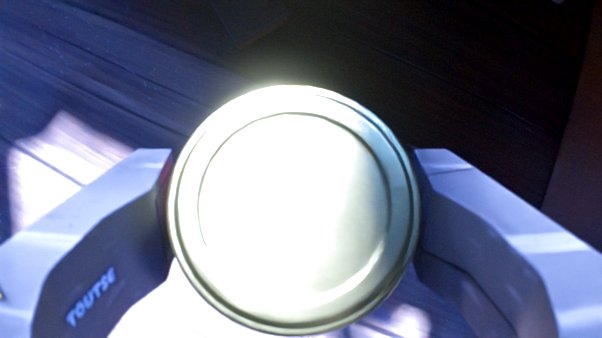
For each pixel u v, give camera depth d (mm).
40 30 405
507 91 395
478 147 392
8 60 404
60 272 74
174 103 398
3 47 405
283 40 400
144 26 403
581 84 390
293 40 400
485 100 395
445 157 112
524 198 389
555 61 397
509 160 391
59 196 395
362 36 400
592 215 383
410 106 395
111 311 91
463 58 398
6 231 393
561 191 384
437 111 395
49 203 394
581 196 384
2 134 399
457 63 397
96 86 400
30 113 400
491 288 87
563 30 398
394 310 384
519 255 78
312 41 400
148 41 402
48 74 402
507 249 81
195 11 403
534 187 390
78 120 398
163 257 105
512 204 92
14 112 400
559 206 384
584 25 399
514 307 80
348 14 401
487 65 397
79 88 400
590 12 399
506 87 396
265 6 377
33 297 64
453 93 396
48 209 394
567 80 395
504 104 395
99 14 418
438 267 103
